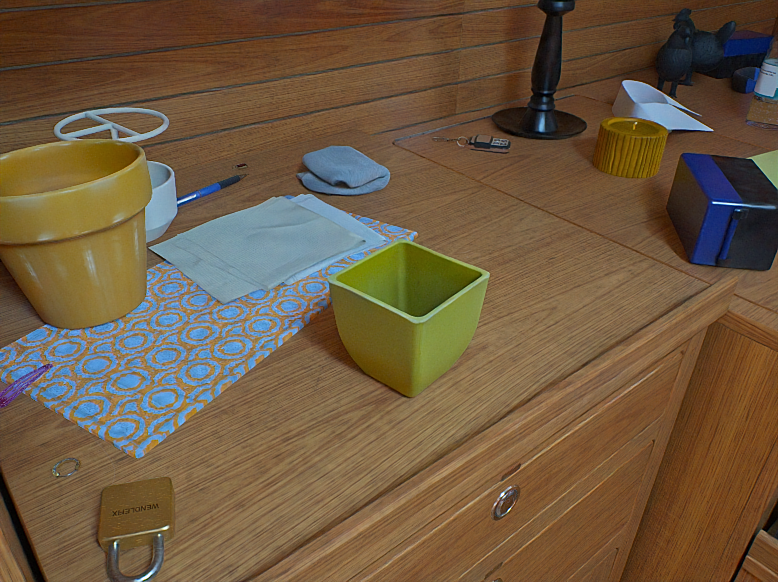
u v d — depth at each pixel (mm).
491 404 487
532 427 458
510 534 551
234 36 835
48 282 507
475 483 437
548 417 468
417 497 393
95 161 582
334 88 968
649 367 563
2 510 295
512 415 446
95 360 512
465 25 1083
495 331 567
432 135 1065
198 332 547
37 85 714
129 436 444
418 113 1100
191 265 636
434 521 449
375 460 437
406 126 1103
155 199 652
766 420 652
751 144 1076
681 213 768
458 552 497
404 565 448
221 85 852
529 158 987
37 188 571
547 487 560
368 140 976
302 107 946
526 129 1098
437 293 513
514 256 683
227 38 830
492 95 1200
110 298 536
